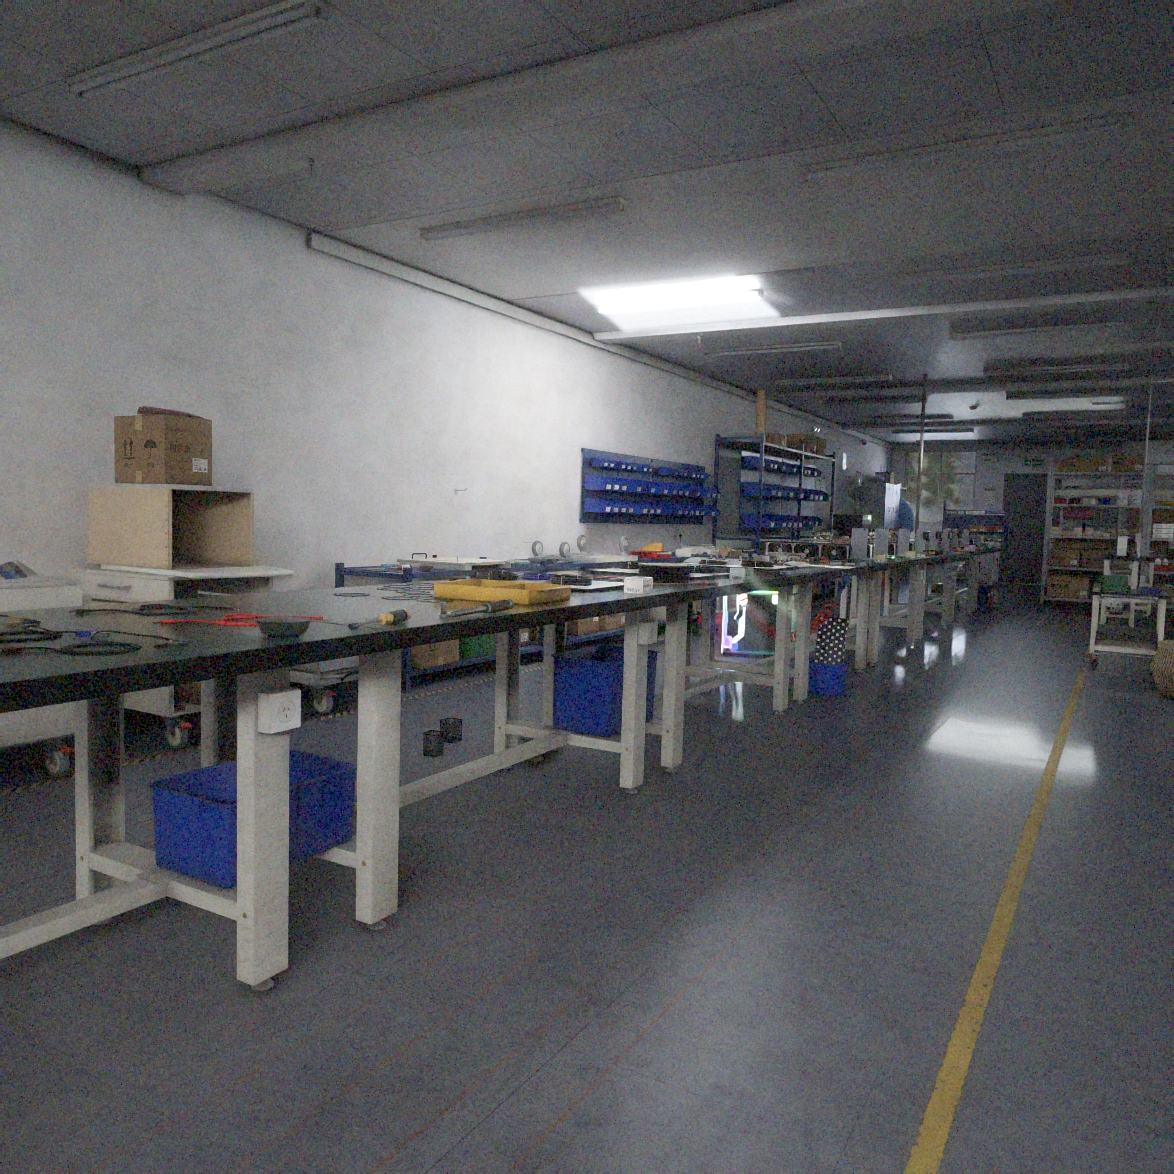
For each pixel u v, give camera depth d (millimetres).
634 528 9284
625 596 3160
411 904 2548
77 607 2367
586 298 6984
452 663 5862
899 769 4098
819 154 4117
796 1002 2088
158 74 3413
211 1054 1826
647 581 3302
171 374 4738
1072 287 6256
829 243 5428
